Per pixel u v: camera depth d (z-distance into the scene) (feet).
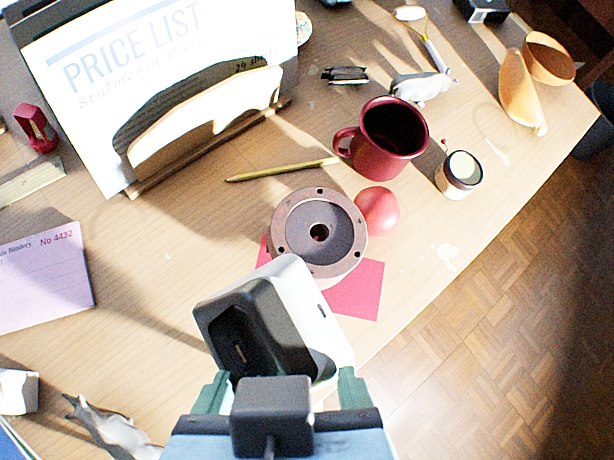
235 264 1.544
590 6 3.708
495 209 1.833
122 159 1.431
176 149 1.531
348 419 0.570
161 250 1.512
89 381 1.309
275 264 0.942
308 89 1.867
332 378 0.891
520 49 2.300
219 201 1.614
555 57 2.211
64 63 1.043
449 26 2.226
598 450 3.900
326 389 1.449
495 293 4.326
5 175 1.486
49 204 1.486
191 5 1.206
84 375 1.312
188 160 1.614
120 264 1.466
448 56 2.125
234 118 1.642
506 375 4.035
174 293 1.469
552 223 4.800
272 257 1.393
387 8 2.175
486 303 4.267
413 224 1.728
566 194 5.015
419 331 4.039
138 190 1.531
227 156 1.684
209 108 1.454
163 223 1.547
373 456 0.466
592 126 4.646
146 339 1.398
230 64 1.486
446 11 2.276
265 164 1.701
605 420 4.043
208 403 0.695
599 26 5.998
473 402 3.882
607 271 4.747
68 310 1.347
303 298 0.917
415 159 1.840
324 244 1.361
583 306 4.493
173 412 1.332
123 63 1.186
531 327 4.270
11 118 1.572
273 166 1.704
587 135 4.803
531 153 2.001
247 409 0.476
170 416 1.325
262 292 0.838
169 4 1.152
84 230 1.481
